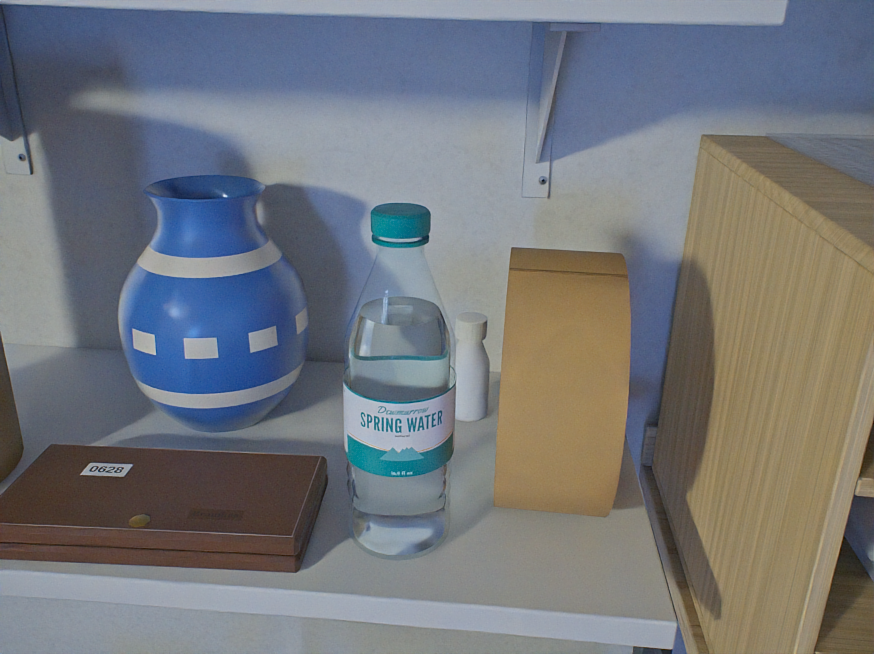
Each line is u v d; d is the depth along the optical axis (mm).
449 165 641
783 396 391
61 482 490
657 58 597
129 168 666
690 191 632
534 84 608
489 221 656
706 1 308
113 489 484
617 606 433
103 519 456
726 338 490
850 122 602
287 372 581
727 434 478
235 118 642
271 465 512
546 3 313
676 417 609
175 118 647
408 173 646
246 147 650
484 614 432
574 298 439
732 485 464
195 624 852
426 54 610
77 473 499
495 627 434
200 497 477
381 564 460
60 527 449
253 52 621
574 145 626
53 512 461
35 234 697
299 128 641
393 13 320
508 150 632
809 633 359
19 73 645
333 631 838
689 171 626
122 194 675
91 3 329
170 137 653
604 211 644
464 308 687
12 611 867
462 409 611
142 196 675
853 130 604
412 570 456
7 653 891
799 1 575
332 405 639
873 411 316
